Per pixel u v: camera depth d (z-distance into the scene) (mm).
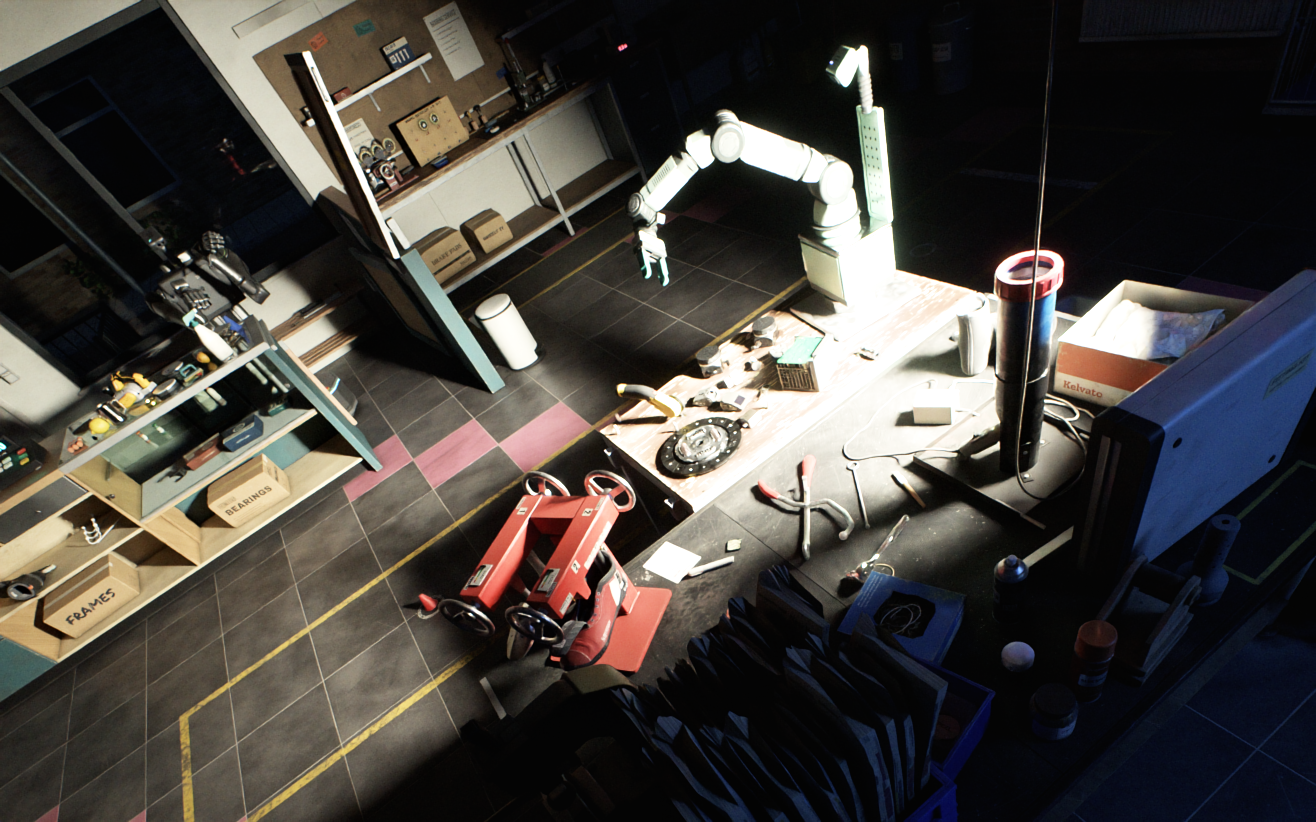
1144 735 1753
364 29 4847
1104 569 1317
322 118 3525
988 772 1228
